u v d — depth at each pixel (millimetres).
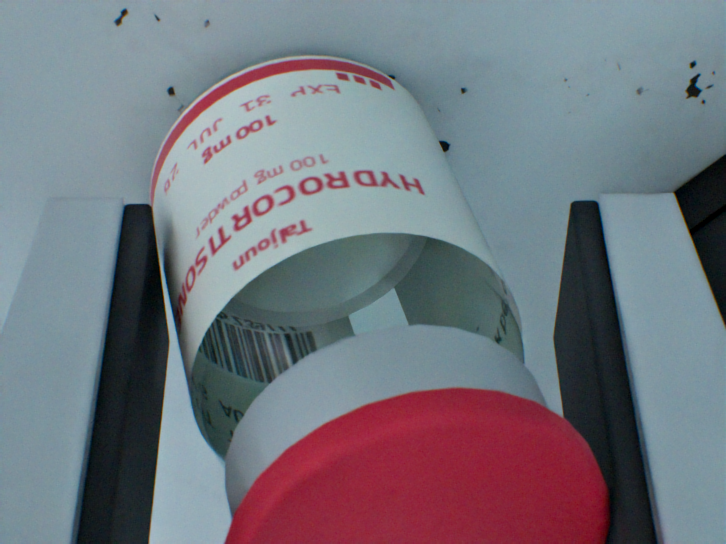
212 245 102
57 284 102
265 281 119
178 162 111
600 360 99
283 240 97
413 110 114
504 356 93
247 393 116
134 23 112
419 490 86
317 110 107
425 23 117
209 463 140
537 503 89
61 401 95
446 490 87
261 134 106
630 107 127
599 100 125
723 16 123
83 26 111
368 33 117
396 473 85
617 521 91
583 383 104
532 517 90
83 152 117
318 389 88
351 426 84
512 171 128
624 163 130
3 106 113
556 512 90
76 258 104
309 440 84
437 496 87
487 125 124
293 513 85
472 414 84
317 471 83
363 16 116
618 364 98
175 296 106
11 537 87
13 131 115
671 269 103
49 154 117
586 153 128
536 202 130
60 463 91
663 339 99
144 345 105
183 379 134
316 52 117
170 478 140
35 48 111
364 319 134
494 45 120
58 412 94
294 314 122
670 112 128
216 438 107
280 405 90
